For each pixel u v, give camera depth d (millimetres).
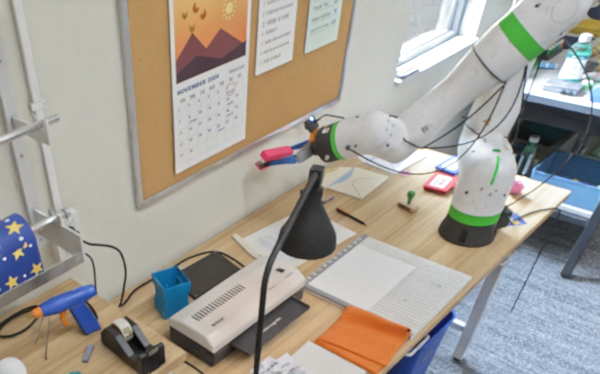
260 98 1627
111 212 1462
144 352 1158
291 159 1650
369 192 1913
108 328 1221
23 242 1139
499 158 1512
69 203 1354
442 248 1674
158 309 1550
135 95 1317
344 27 1735
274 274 1492
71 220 1339
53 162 1267
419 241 1706
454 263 1620
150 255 1651
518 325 2521
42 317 1229
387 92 2130
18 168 1196
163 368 1207
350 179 1982
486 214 1599
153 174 1482
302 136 1887
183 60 1358
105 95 1275
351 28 1755
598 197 2497
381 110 2165
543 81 2476
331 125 1565
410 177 1974
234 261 1695
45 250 1374
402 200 1840
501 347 2434
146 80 1318
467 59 1399
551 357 2375
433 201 1856
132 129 1356
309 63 1703
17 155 1179
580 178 2725
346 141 1521
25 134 1052
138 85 1309
